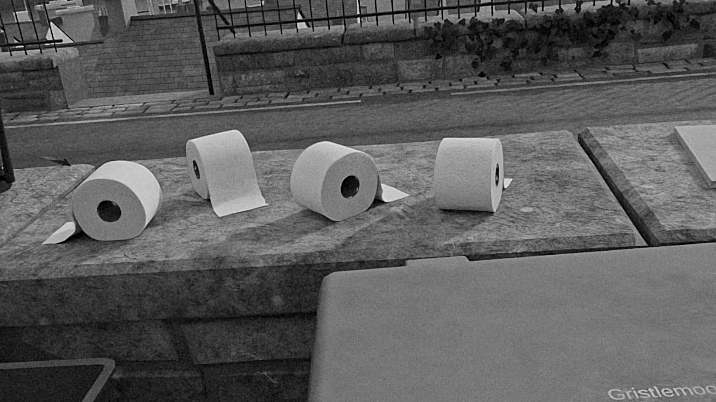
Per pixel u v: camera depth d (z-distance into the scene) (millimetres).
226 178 994
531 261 560
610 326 472
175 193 1058
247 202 993
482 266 560
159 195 954
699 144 1013
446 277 549
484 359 452
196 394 920
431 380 437
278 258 834
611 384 419
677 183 918
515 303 507
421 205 930
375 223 891
